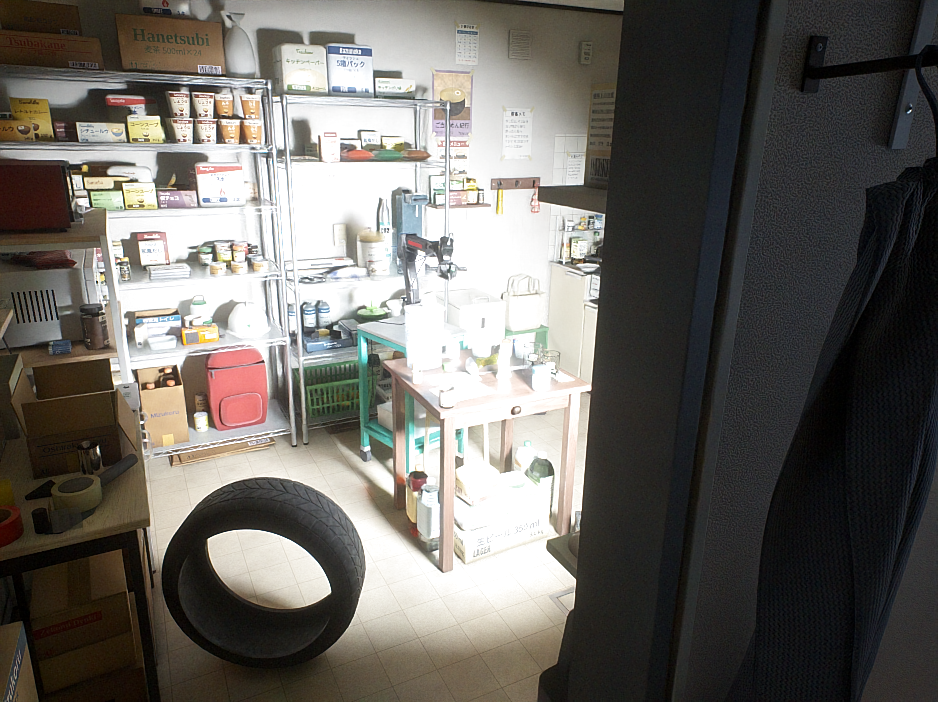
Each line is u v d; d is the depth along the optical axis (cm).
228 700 204.2
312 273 364.3
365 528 289.7
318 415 368.7
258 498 198.8
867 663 62.4
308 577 258.3
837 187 57.8
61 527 151.3
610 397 63.6
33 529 152.8
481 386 260.0
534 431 384.1
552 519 298.6
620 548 65.3
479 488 267.9
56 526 150.7
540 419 399.9
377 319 389.1
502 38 394.2
